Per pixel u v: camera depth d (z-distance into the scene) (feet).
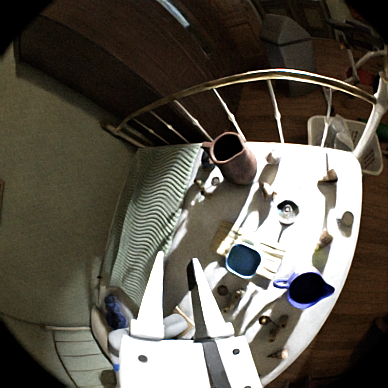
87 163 2.817
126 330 0.898
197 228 1.862
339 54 2.453
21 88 0.828
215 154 1.454
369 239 1.548
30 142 1.531
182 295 1.643
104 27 0.874
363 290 1.159
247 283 1.306
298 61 2.384
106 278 2.794
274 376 0.500
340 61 2.477
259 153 1.697
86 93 2.157
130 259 2.318
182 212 2.080
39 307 1.272
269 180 1.540
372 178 1.795
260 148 1.706
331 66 2.797
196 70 2.528
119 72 1.587
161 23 1.508
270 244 1.293
